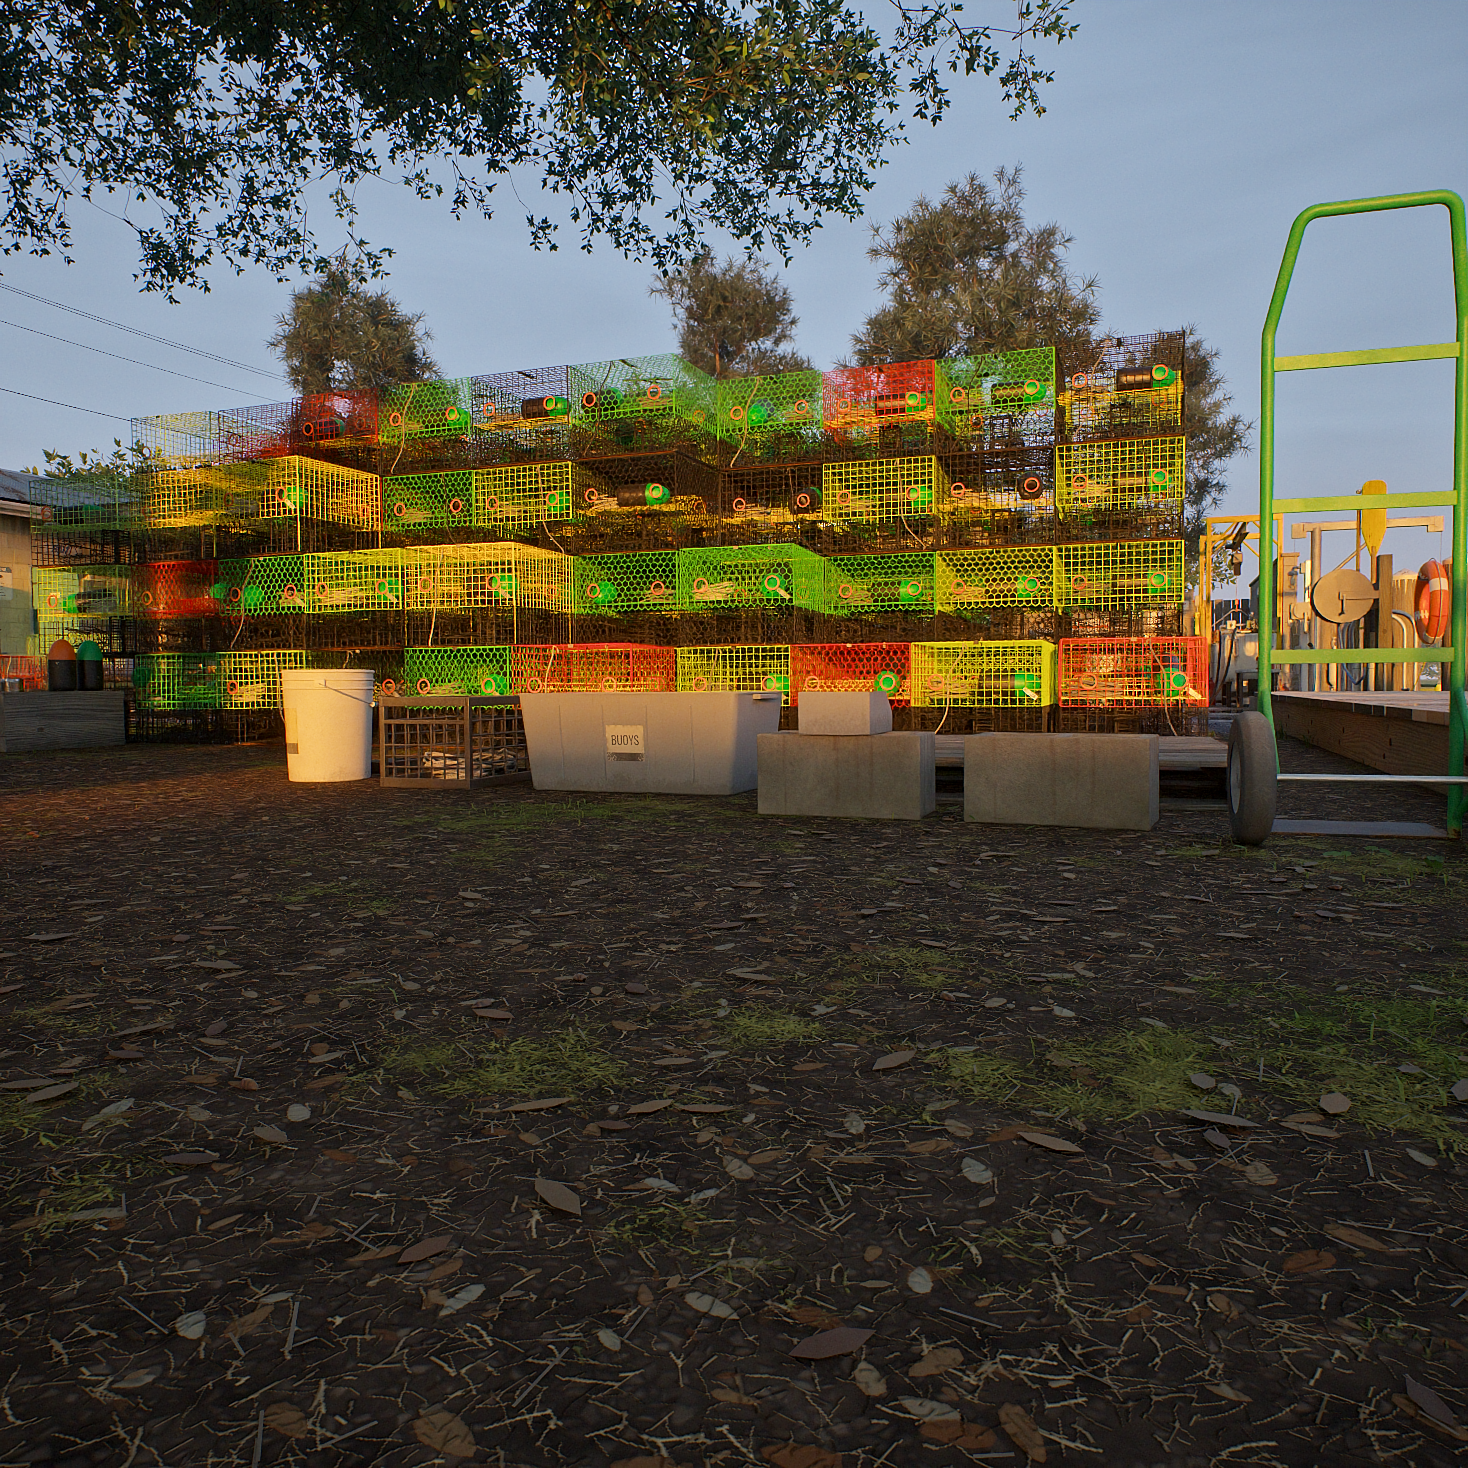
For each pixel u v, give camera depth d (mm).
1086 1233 625
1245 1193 672
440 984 1156
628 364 5907
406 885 1733
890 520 6396
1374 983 1134
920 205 27922
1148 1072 881
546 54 7104
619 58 4360
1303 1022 1007
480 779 3373
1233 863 1883
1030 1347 518
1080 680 4966
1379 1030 982
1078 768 2357
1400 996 1080
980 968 1205
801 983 1150
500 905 1569
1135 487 5569
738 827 2403
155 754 5207
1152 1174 699
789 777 2612
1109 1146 741
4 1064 920
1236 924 1412
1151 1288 568
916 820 2502
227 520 6208
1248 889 1648
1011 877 1764
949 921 1443
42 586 15207
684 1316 546
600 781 3217
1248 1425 463
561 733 3240
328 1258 604
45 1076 890
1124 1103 817
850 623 6370
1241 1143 745
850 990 1122
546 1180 680
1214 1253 602
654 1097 835
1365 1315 542
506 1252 609
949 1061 910
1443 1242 612
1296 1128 769
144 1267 596
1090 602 6246
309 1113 809
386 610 6227
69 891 1703
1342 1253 601
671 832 2330
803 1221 641
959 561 6594
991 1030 990
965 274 28714
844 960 1244
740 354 35134
